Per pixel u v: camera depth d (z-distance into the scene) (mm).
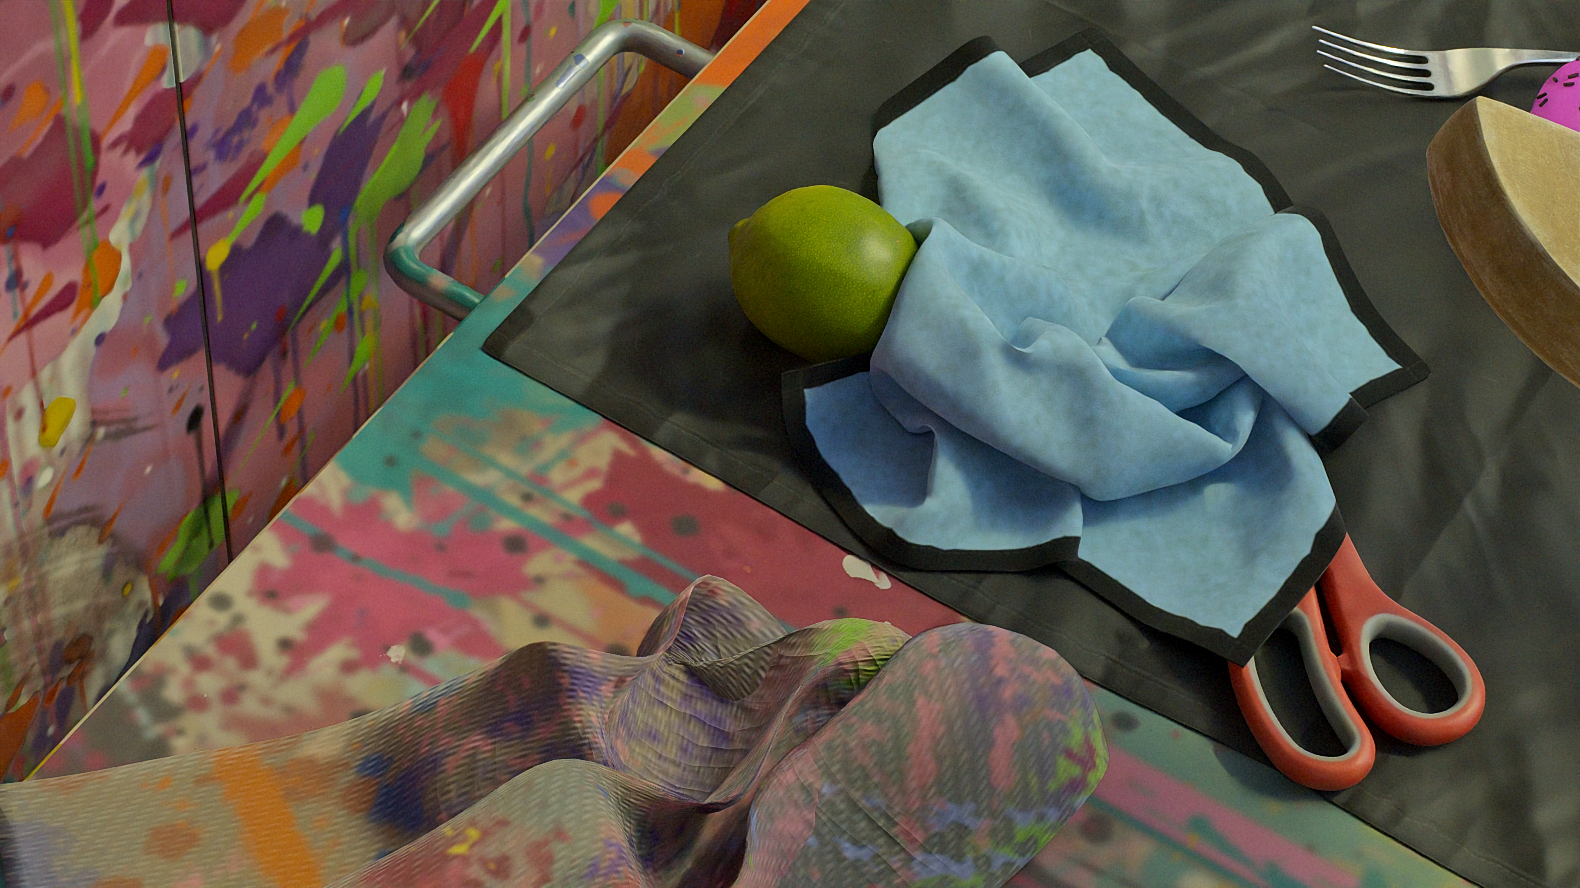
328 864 1137
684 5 1512
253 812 1148
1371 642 1209
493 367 1265
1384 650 1207
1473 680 1188
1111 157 1333
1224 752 1181
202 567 1369
